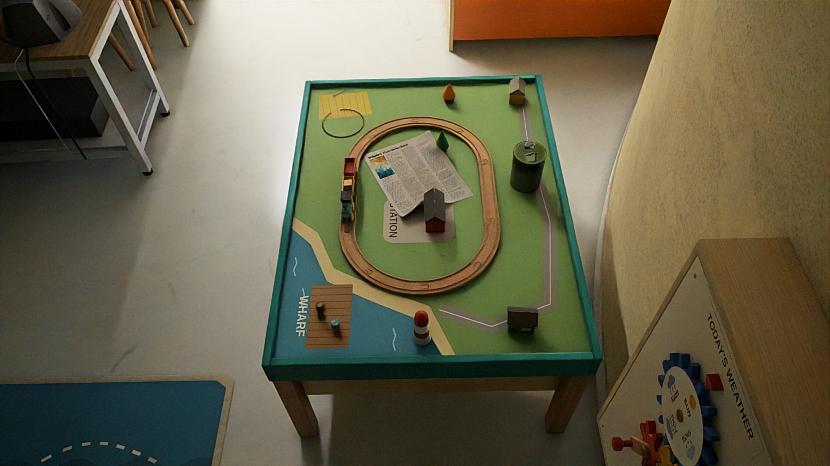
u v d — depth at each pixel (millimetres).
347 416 1768
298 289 1493
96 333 1956
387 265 1531
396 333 1413
